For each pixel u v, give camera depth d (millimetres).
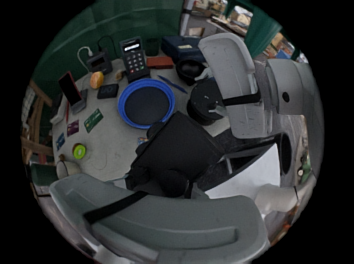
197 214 57
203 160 98
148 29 388
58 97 239
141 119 322
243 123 162
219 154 91
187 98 366
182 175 97
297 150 1421
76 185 64
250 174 334
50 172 129
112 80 354
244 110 146
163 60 378
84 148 260
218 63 125
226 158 941
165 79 365
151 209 63
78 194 55
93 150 277
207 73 165
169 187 101
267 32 179
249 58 80
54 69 191
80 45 223
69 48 176
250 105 134
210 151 95
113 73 365
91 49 308
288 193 136
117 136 302
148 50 374
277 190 214
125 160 287
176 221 51
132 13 221
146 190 127
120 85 351
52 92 304
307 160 857
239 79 122
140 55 283
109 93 311
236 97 137
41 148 156
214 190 305
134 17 257
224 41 89
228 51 101
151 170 125
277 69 56
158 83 347
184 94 369
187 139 107
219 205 63
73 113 286
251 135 162
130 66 297
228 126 360
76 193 54
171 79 382
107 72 349
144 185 129
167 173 104
